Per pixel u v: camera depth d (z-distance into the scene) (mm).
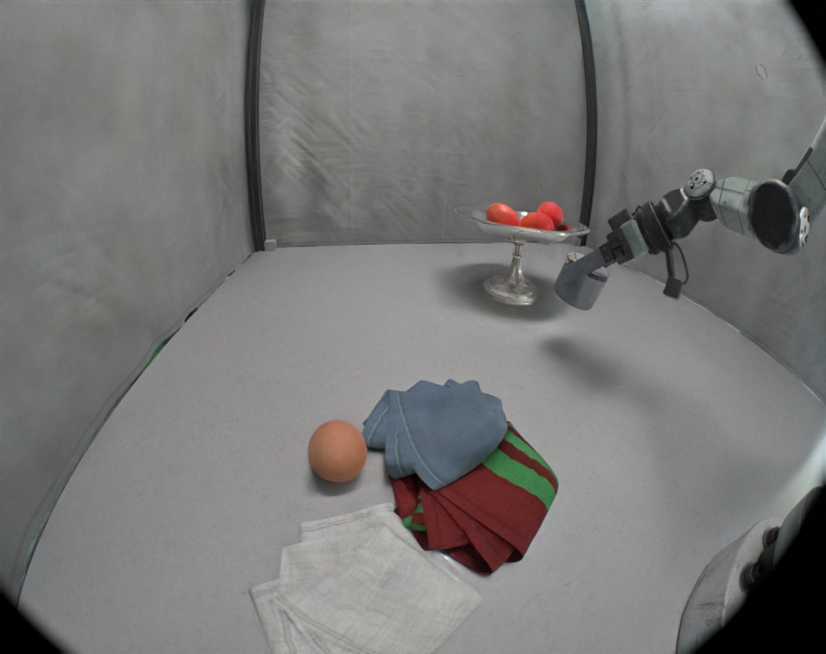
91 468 128
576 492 146
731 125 221
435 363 328
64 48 92
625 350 308
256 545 123
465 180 785
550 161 781
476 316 432
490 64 660
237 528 132
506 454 178
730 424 119
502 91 695
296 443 217
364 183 768
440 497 156
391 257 712
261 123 676
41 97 92
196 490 153
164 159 336
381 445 209
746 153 200
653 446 156
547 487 144
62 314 158
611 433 191
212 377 288
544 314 427
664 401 202
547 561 100
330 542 125
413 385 285
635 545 79
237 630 57
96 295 210
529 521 123
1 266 83
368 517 151
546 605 68
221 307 454
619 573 65
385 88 671
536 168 783
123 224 263
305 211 786
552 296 490
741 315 262
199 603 66
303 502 163
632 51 441
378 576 99
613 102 603
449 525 133
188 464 175
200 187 454
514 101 705
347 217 796
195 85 373
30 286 117
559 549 106
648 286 518
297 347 357
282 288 534
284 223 783
